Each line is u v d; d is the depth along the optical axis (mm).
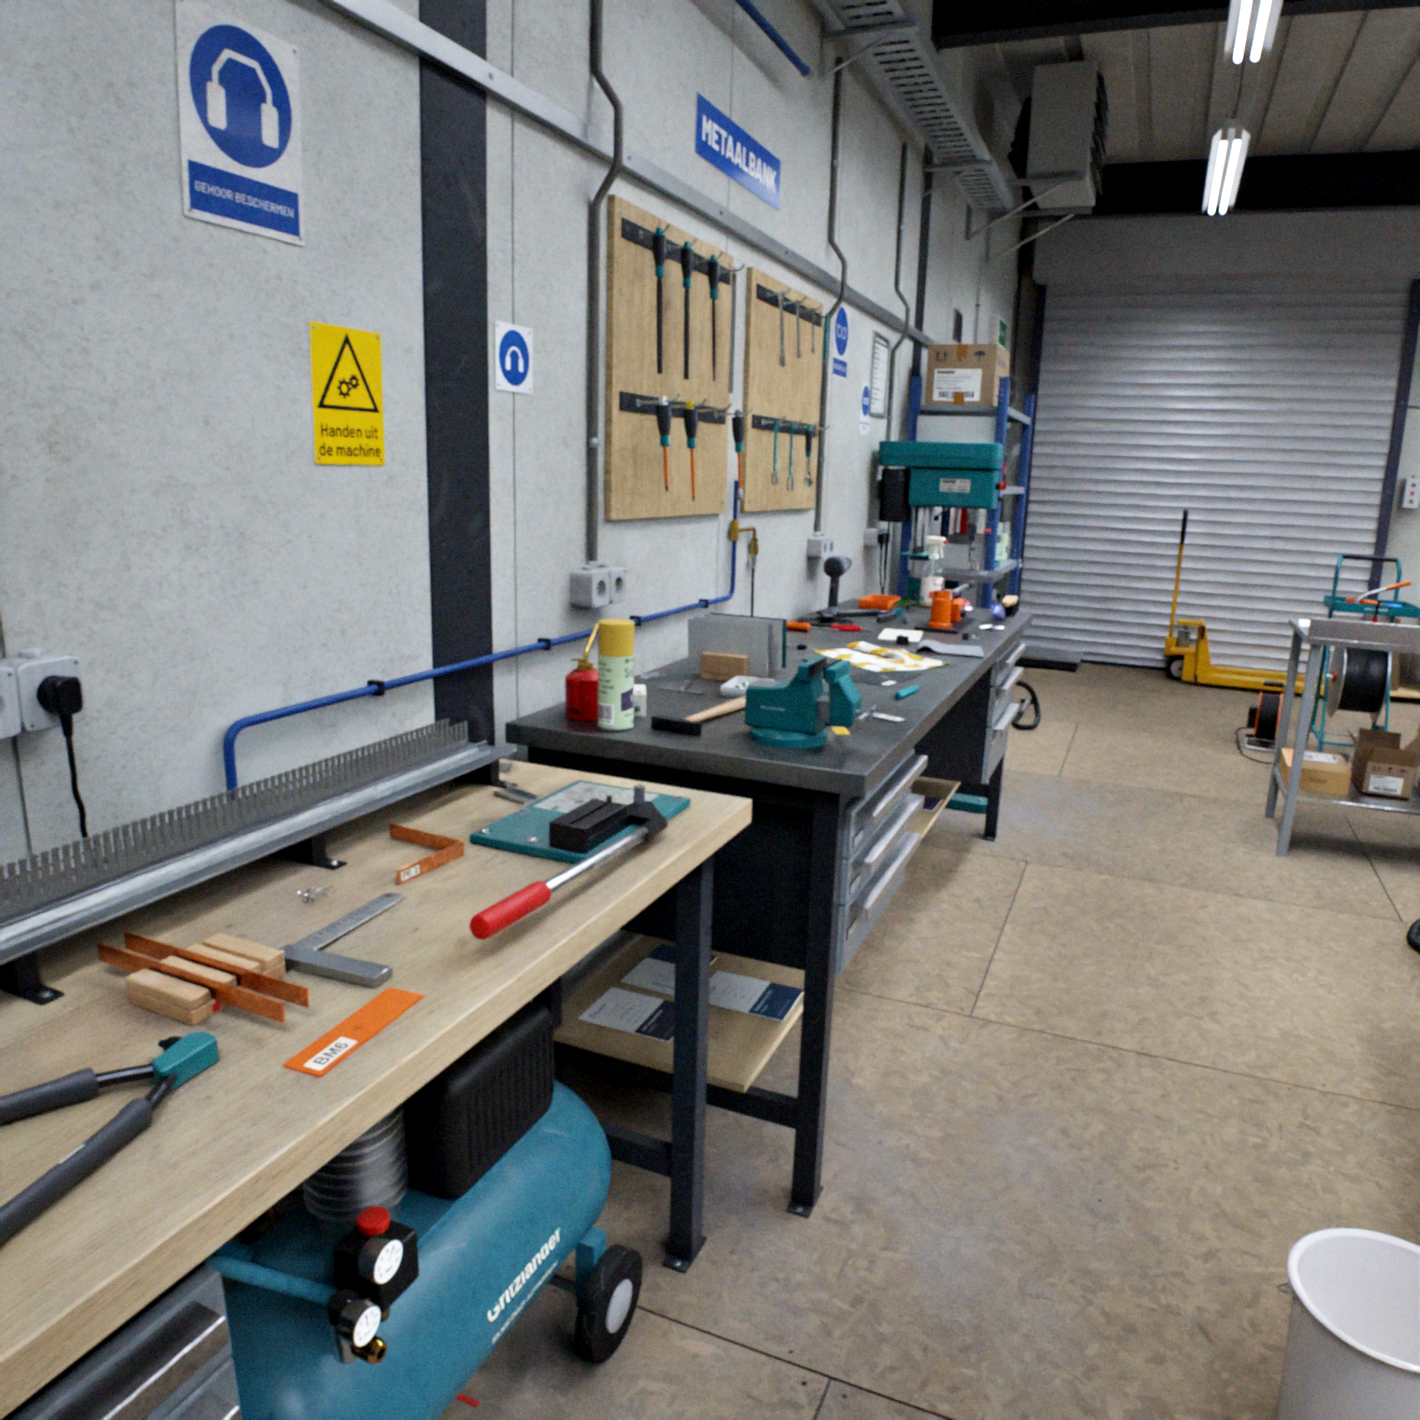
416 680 1709
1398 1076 2370
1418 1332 1449
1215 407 7164
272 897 1193
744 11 2611
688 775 1834
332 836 1396
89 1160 705
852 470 4011
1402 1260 1466
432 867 1291
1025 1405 1492
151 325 1202
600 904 1206
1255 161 6706
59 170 1071
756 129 2774
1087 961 2948
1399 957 2996
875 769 1715
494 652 1947
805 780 1703
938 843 3886
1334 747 5505
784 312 3084
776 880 1850
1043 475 7731
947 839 3931
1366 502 6902
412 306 1619
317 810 1336
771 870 1850
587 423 2155
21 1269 619
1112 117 6099
